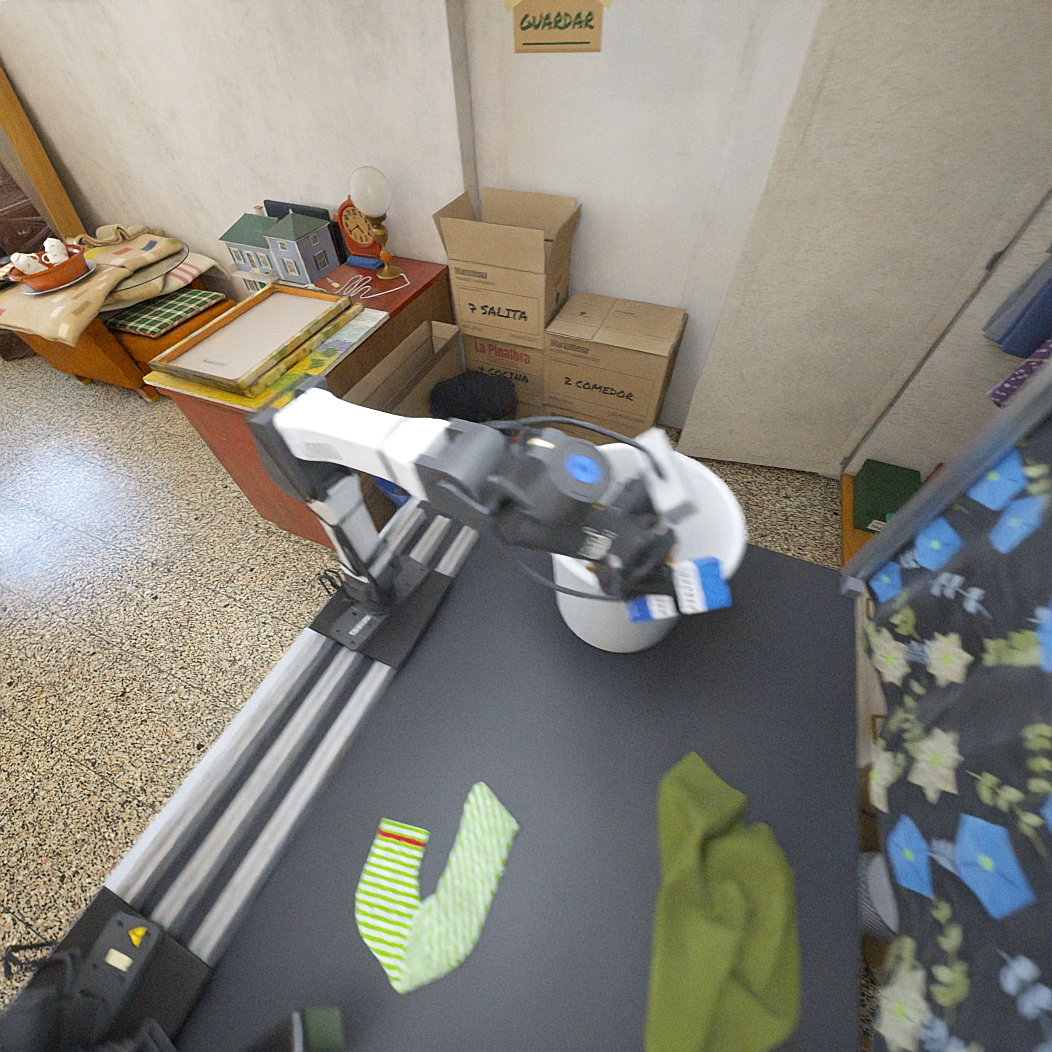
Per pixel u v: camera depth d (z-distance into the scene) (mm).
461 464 382
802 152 1320
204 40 1887
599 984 559
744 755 715
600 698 773
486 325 1896
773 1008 537
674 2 1316
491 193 1820
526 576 925
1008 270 1426
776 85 1357
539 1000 552
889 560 837
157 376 1499
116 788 1444
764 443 2120
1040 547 536
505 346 1968
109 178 2636
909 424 1876
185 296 2592
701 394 1987
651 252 1817
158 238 2607
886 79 1179
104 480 2299
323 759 697
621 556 419
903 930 574
